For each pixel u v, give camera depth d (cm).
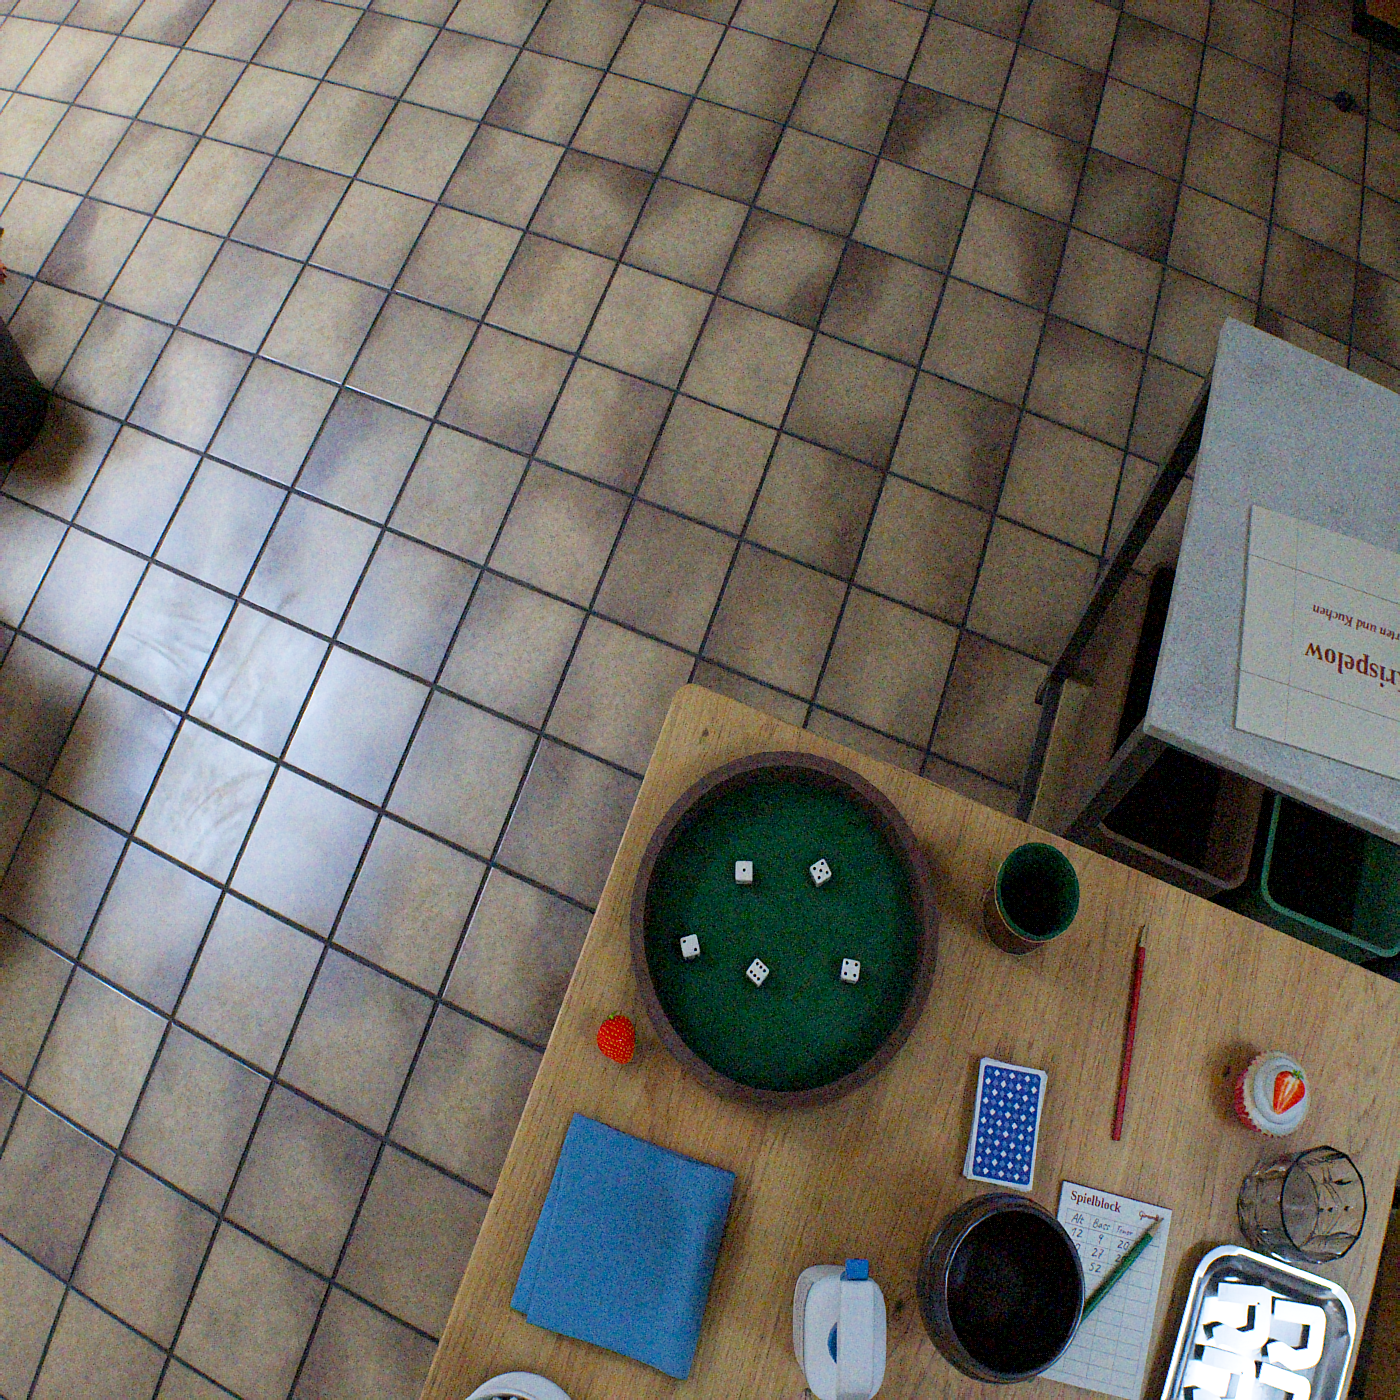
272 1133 174.1
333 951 182.4
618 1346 95.0
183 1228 169.9
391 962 181.6
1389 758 95.9
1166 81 231.6
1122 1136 99.5
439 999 179.8
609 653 195.9
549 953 181.2
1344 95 227.4
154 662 198.7
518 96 234.6
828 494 203.3
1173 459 127.7
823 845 107.7
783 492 203.8
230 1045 178.4
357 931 183.2
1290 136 226.8
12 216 233.2
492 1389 86.9
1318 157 225.0
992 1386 93.7
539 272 220.2
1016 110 229.3
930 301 215.0
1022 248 218.3
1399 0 218.4
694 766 111.3
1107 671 161.1
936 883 107.1
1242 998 102.6
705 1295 95.7
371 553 203.4
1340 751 96.3
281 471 209.2
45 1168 172.9
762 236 220.8
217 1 249.9
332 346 217.1
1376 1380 100.7
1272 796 138.4
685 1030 103.1
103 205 232.0
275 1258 168.4
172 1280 167.5
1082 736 167.7
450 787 189.9
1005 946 102.6
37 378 218.9
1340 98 227.5
